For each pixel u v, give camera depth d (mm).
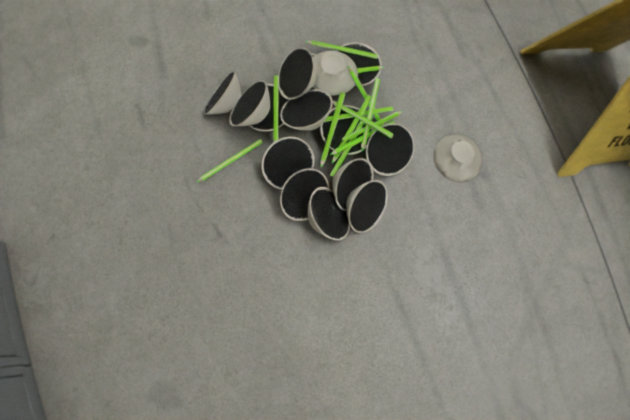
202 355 1031
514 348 1063
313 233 1106
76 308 1039
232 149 1143
